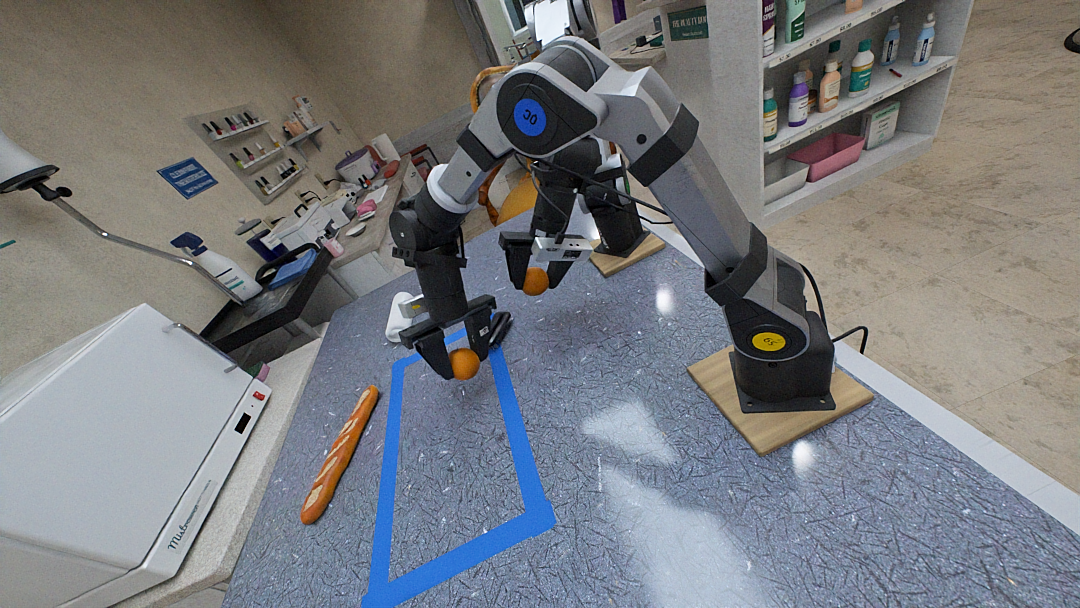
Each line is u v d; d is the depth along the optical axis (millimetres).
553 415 529
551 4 529
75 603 570
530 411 550
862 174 1751
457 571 421
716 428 426
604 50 3699
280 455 707
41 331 858
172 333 755
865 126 1763
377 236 1554
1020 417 925
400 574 444
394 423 648
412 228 430
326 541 521
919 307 1228
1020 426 912
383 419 667
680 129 259
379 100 3518
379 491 550
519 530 428
